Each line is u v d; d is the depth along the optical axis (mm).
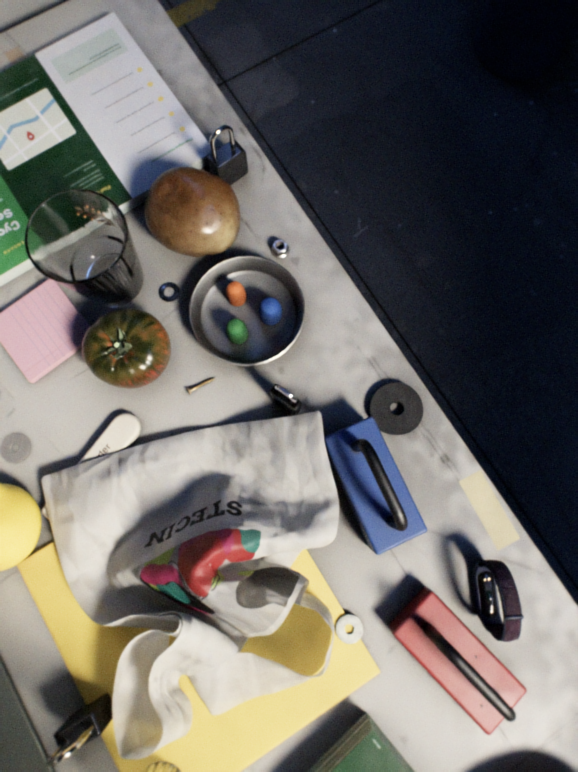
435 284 1349
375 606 438
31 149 508
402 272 1355
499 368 1304
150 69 528
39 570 437
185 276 497
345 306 492
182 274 498
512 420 1277
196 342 484
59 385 474
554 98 1468
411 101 1462
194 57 548
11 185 500
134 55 531
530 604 439
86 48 533
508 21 1324
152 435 466
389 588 441
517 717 421
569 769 414
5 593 437
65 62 529
